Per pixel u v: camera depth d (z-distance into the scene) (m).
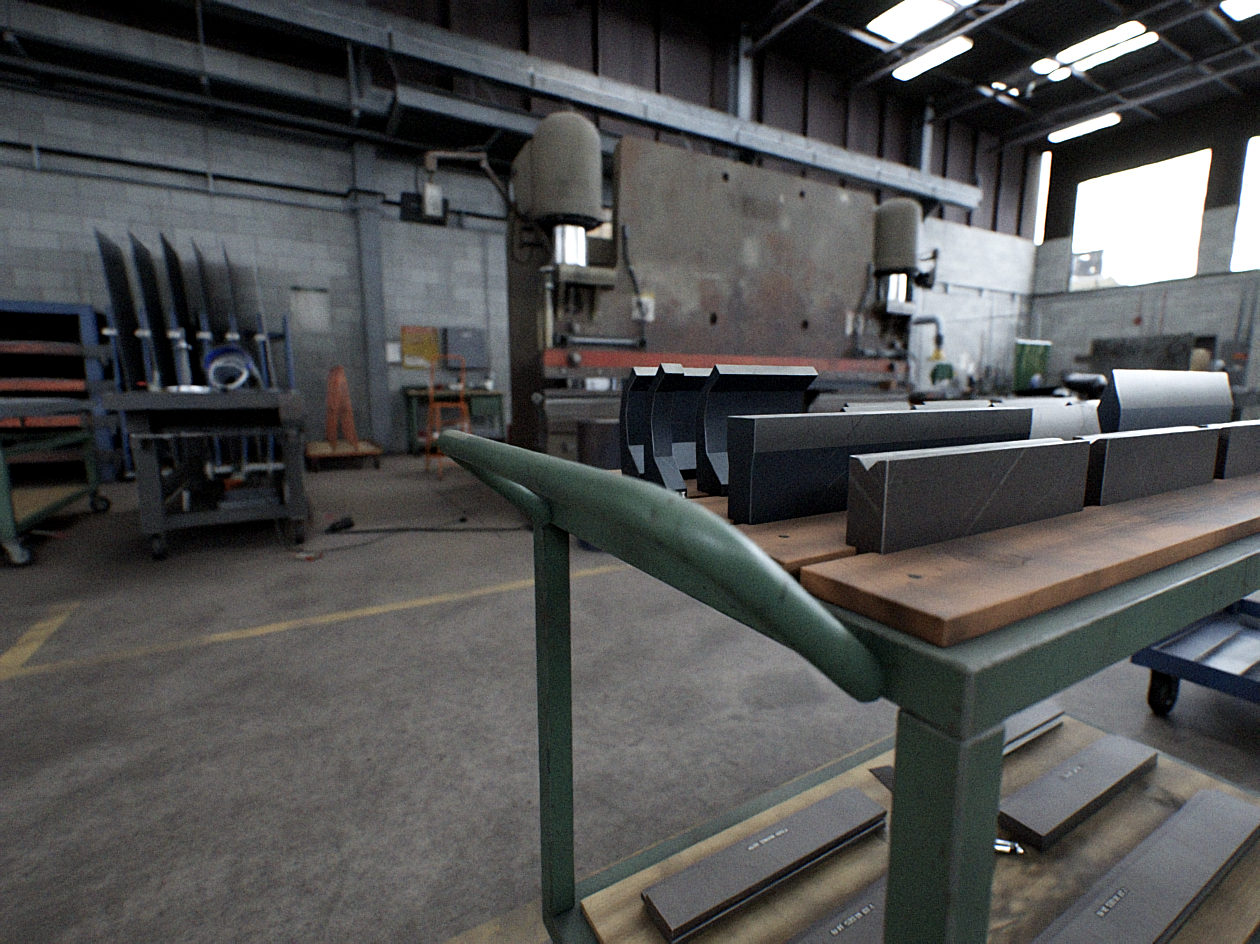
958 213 14.743
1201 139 13.579
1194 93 12.946
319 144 7.562
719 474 0.659
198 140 7.024
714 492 0.664
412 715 1.764
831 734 1.670
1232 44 11.102
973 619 0.326
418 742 1.631
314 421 7.988
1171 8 10.051
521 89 8.224
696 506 0.280
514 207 4.266
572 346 4.427
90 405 4.424
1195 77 12.345
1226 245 13.240
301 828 1.318
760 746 1.614
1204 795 1.097
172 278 6.264
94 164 6.599
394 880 1.179
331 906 1.122
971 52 11.297
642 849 1.256
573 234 4.261
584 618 2.497
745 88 10.523
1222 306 13.361
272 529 4.036
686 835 1.039
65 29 6.364
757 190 5.130
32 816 1.359
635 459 0.745
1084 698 1.868
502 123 7.022
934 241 14.186
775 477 0.530
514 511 4.614
